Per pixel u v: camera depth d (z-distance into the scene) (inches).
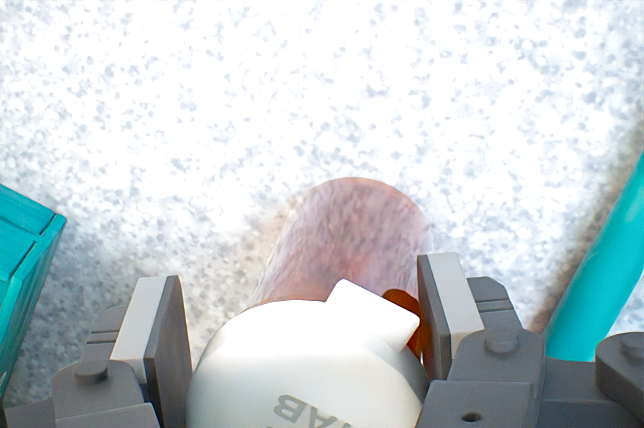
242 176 9.06
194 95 8.78
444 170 8.72
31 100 9.05
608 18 7.90
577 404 5.88
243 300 9.64
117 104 8.93
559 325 8.78
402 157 8.73
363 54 8.38
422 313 7.69
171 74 8.73
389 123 8.61
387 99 8.52
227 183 9.11
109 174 9.26
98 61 8.78
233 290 9.61
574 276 8.69
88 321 10.06
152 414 5.29
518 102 8.34
